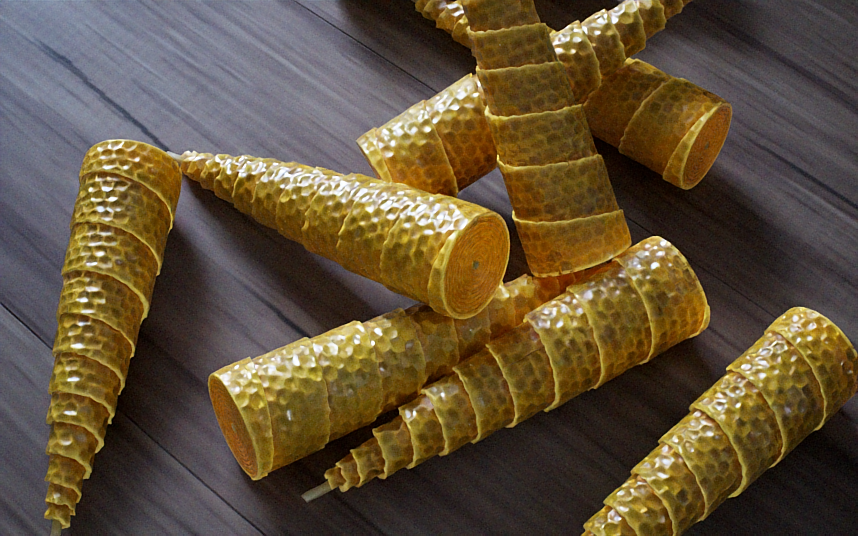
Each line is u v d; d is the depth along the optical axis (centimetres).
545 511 48.7
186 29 61.7
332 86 59.8
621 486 47.0
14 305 53.5
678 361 52.1
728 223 55.7
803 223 55.7
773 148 57.9
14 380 51.7
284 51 60.9
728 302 53.6
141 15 62.3
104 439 50.3
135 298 51.0
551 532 48.3
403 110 59.0
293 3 62.6
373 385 48.2
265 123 58.6
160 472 49.6
